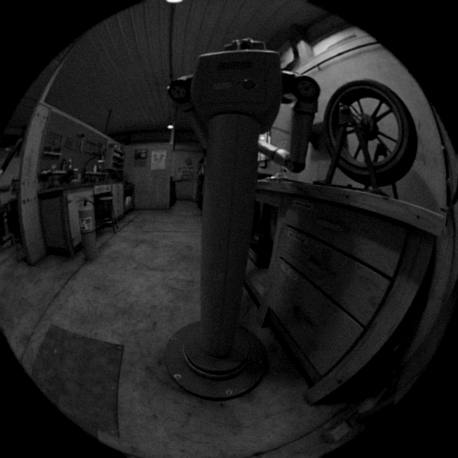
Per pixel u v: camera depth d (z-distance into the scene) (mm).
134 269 1461
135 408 279
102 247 1814
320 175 1168
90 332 608
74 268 1186
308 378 501
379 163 383
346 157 558
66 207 1238
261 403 403
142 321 859
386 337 186
